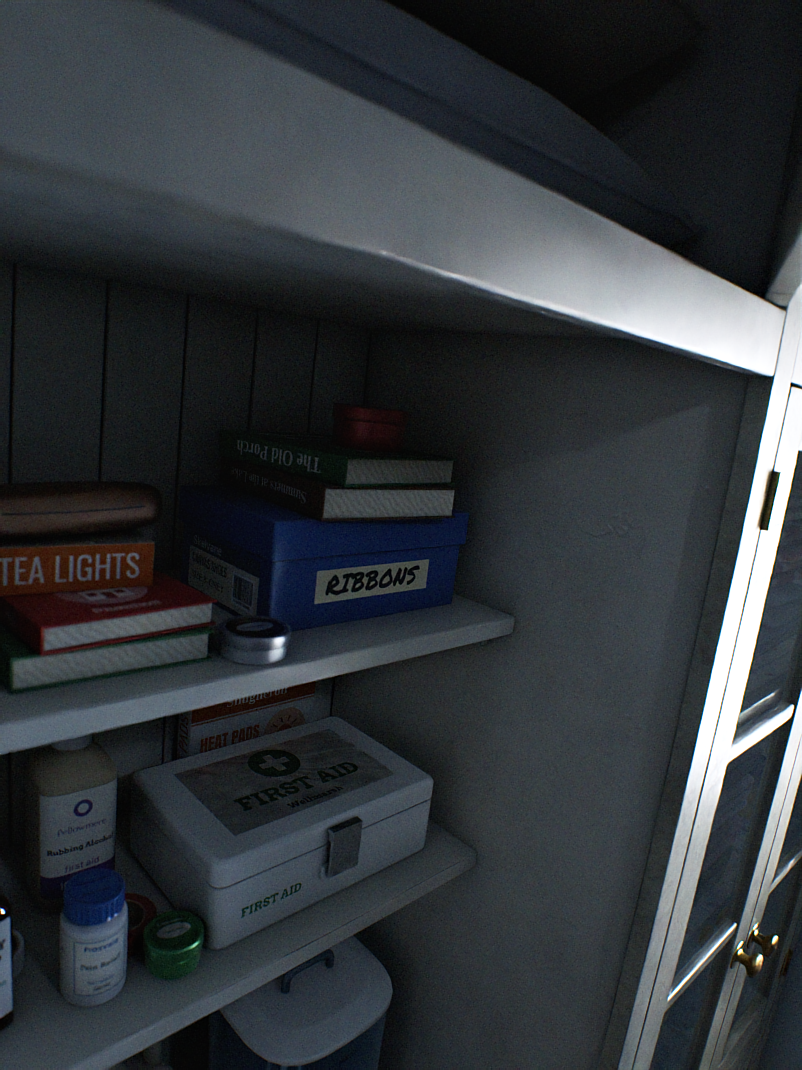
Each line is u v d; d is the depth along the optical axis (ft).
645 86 1.984
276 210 0.729
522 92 1.338
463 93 1.213
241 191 0.698
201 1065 3.130
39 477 2.126
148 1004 1.788
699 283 1.384
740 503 1.831
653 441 2.031
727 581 1.865
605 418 2.139
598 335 2.082
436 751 2.730
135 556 1.755
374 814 2.319
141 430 2.313
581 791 2.263
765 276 1.676
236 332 2.469
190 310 2.337
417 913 2.854
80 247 1.546
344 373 2.831
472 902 2.631
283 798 2.275
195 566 2.233
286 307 2.370
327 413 2.818
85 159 0.595
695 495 1.950
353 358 2.845
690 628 1.979
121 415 2.257
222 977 1.904
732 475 1.842
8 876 2.168
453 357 2.568
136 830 2.296
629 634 2.116
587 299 1.137
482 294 1.026
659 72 1.952
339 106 0.751
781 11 1.712
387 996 2.662
